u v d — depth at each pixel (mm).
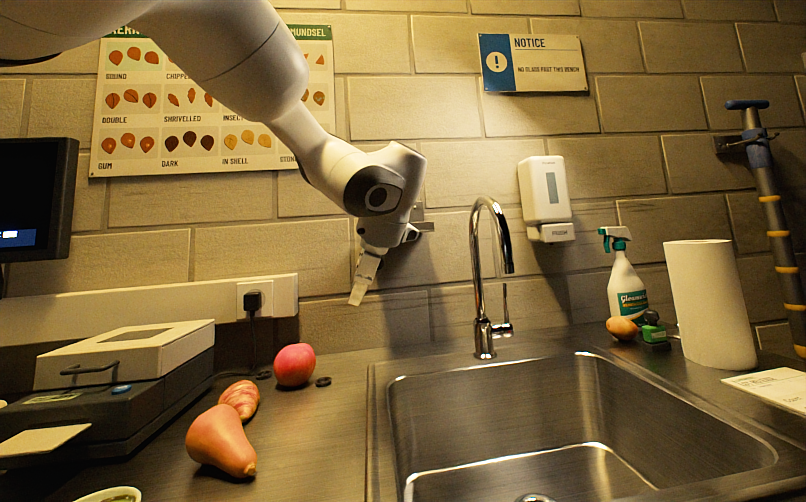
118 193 851
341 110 970
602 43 1136
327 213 914
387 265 912
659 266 1026
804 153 1176
